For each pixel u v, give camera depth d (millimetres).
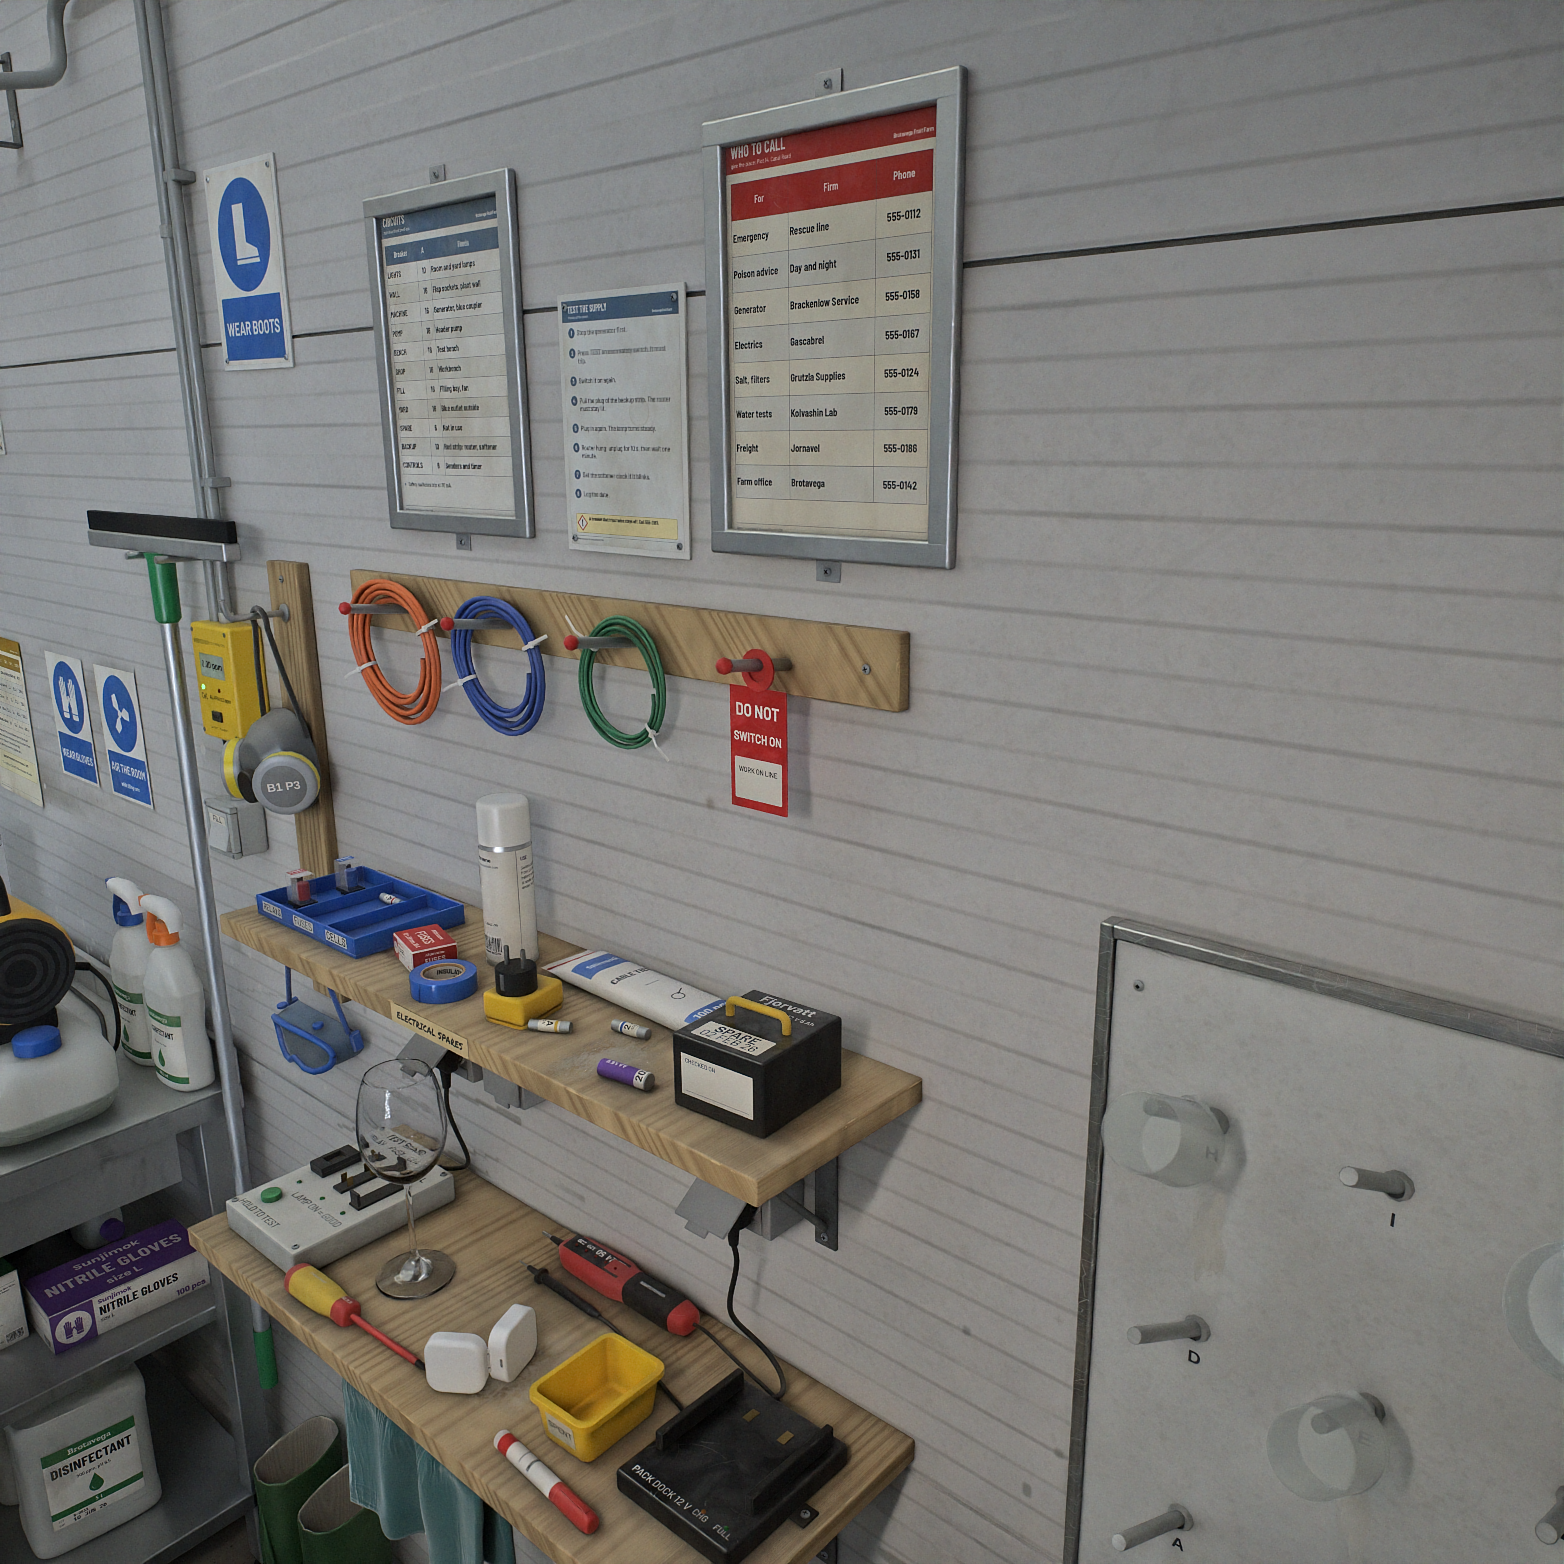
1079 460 851
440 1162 1579
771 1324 1242
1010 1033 982
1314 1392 853
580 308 1131
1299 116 721
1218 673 817
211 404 1613
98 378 1814
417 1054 1410
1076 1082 951
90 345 1810
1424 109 681
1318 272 731
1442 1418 798
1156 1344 929
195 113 1500
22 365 1998
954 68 842
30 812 2370
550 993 1162
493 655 1325
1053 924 937
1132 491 831
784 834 1100
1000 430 885
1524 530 689
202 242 1548
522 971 1139
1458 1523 805
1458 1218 767
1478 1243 762
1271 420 764
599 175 1089
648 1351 1251
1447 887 751
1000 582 909
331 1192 1458
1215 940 855
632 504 1137
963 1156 1038
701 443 1073
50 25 1641
